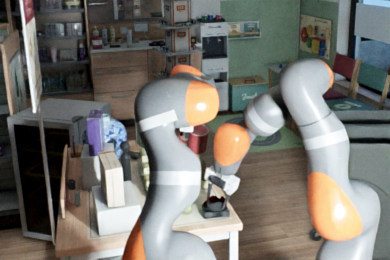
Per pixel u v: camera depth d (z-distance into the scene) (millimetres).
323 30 5210
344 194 1360
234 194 3649
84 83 5052
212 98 1217
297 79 1395
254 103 1572
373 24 4614
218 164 1726
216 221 1817
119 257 2227
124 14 5312
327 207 1355
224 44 5480
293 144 4614
